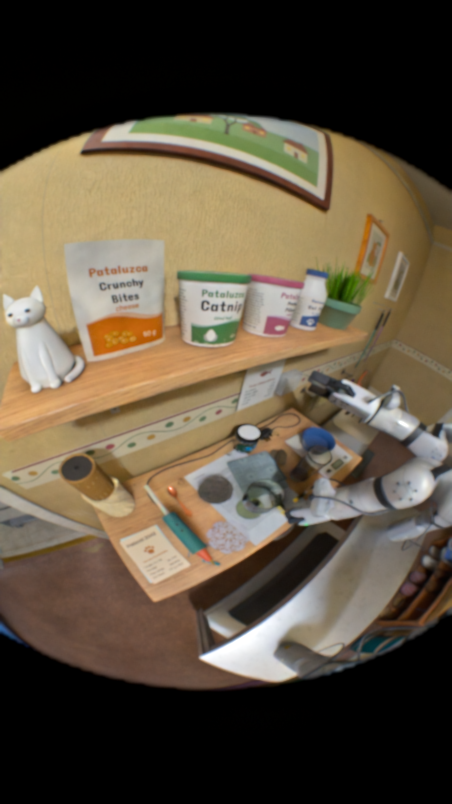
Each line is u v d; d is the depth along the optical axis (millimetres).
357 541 474
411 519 413
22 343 137
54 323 217
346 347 836
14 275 142
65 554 779
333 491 334
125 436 450
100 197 121
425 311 1125
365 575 362
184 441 607
